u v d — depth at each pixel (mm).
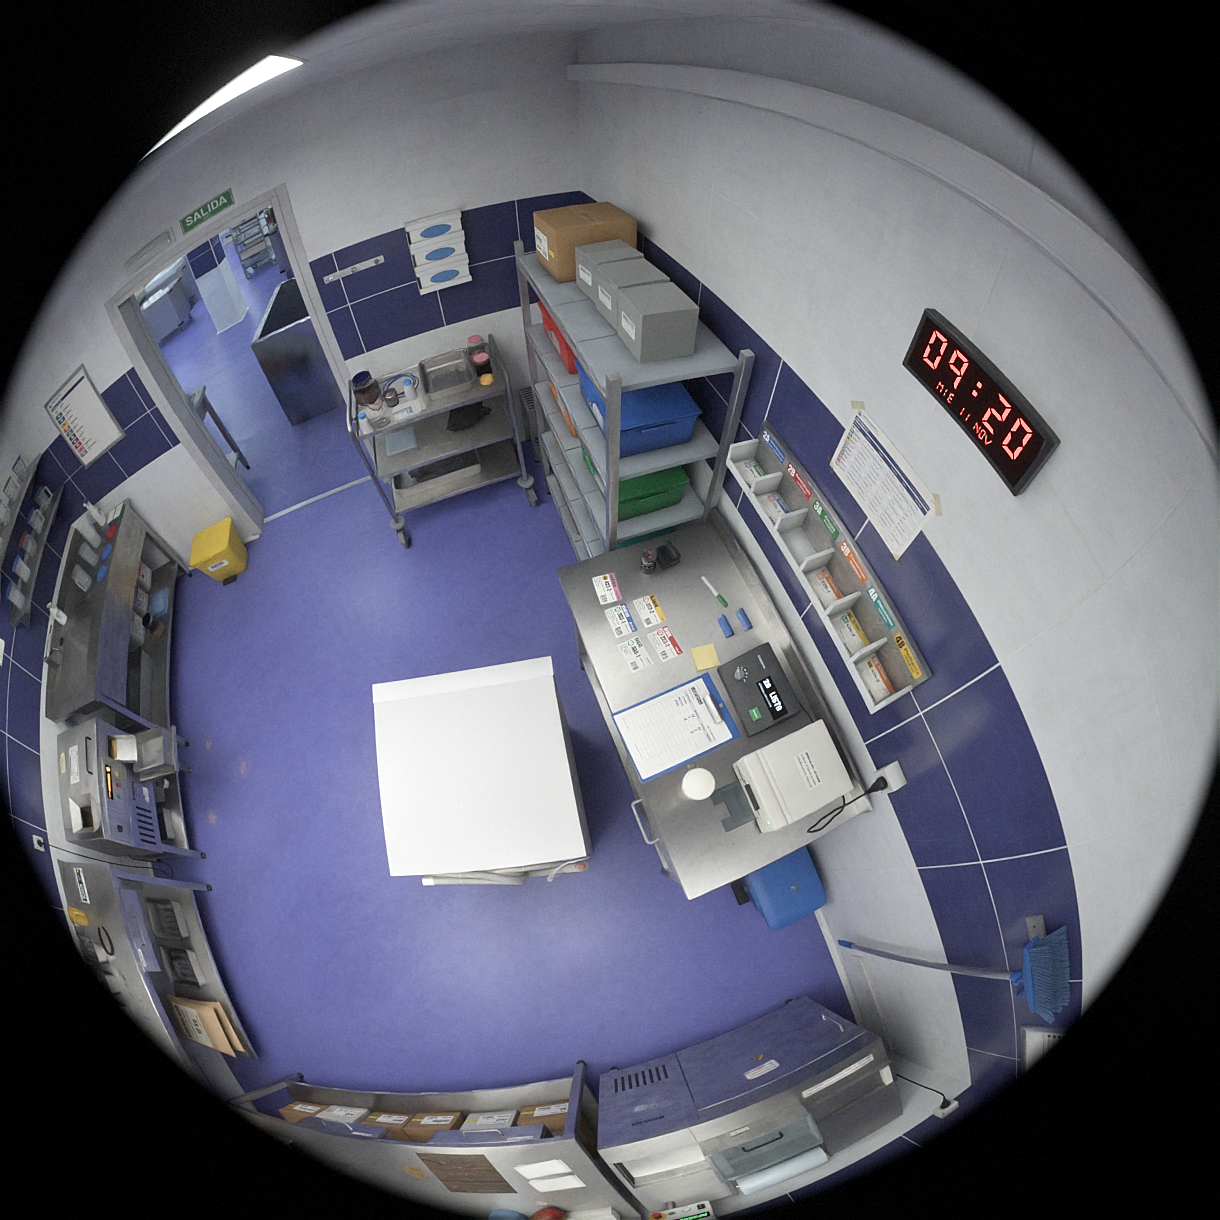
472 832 1362
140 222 867
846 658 1156
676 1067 1345
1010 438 583
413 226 1716
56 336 907
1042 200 270
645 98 1042
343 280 1862
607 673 1577
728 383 1484
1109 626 483
